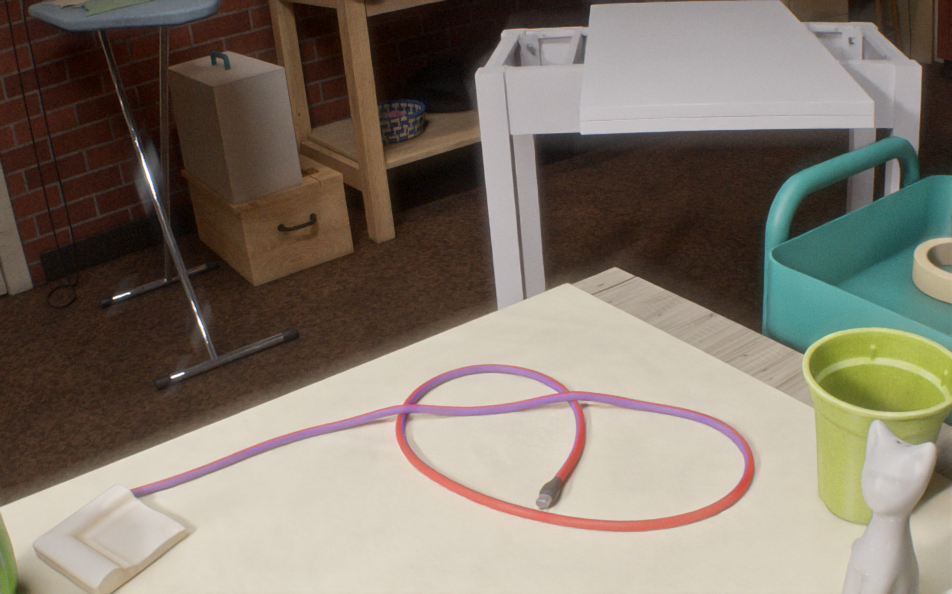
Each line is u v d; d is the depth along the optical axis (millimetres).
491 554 539
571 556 530
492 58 1790
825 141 3384
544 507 566
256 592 525
